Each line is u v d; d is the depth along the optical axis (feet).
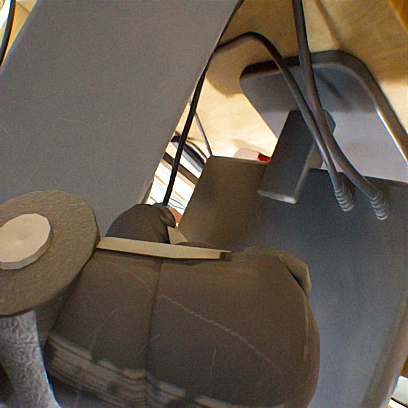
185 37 0.379
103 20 0.345
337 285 0.618
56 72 0.330
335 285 0.621
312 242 0.703
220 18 0.393
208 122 1.437
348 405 0.507
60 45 0.330
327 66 0.687
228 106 1.211
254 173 0.939
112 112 0.353
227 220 0.946
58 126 0.334
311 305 0.644
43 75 0.326
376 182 0.638
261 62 0.888
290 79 0.647
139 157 0.366
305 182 0.785
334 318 0.595
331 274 0.638
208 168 1.127
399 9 0.515
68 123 0.337
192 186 2.289
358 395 0.501
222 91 1.147
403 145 0.733
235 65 0.974
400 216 0.570
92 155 0.348
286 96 0.870
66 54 0.333
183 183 2.307
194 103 0.954
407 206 0.566
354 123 0.778
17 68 0.315
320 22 0.652
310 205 0.746
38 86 0.324
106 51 0.348
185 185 2.320
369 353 0.518
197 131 1.601
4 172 0.316
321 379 0.564
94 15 0.341
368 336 0.532
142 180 0.368
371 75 0.675
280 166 0.850
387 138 0.738
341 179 0.708
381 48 0.600
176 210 3.931
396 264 0.543
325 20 0.639
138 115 0.363
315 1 0.616
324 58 0.693
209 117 1.389
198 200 1.095
